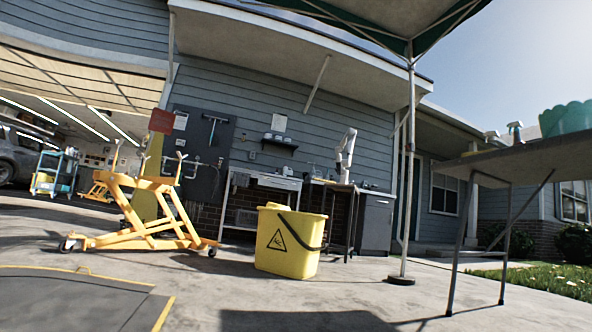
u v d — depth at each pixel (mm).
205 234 2941
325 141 3648
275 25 2510
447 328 817
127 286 806
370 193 3105
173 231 2619
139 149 9999
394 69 3023
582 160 689
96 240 1117
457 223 6231
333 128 3714
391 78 3146
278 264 1519
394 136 4087
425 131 4885
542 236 4224
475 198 4678
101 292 693
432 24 1738
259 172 2737
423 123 4536
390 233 3196
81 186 5875
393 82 3231
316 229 1543
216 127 3107
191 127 2997
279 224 1565
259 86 3393
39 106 5580
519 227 4760
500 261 3389
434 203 5965
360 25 1784
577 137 573
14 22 2366
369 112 3985
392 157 4049
